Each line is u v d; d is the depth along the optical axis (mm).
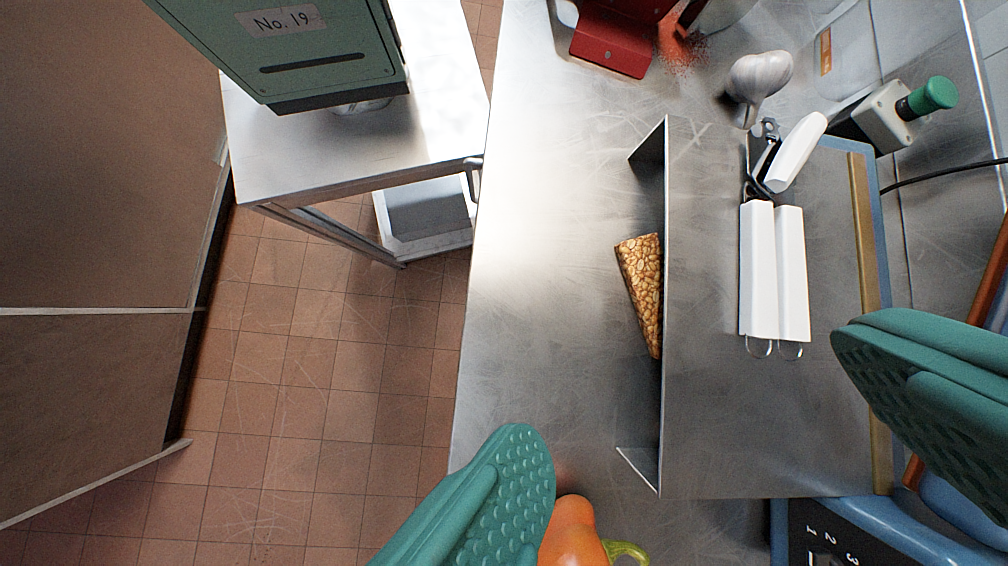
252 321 1018
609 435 236
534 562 60
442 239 992
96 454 690
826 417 192
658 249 250
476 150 437
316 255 1077
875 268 214
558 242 255
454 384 1072
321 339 1038
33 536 847
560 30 287
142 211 747
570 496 212
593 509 227
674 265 194
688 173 206
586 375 241
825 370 197
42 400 591
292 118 410
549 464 84
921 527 158
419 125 432
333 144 412
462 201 915
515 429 81
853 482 188
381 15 272
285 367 1010
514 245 250
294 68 295
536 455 82
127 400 749
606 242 260
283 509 946
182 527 902
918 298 287
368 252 771
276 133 404
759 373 191
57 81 569
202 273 929
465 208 913
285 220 469
